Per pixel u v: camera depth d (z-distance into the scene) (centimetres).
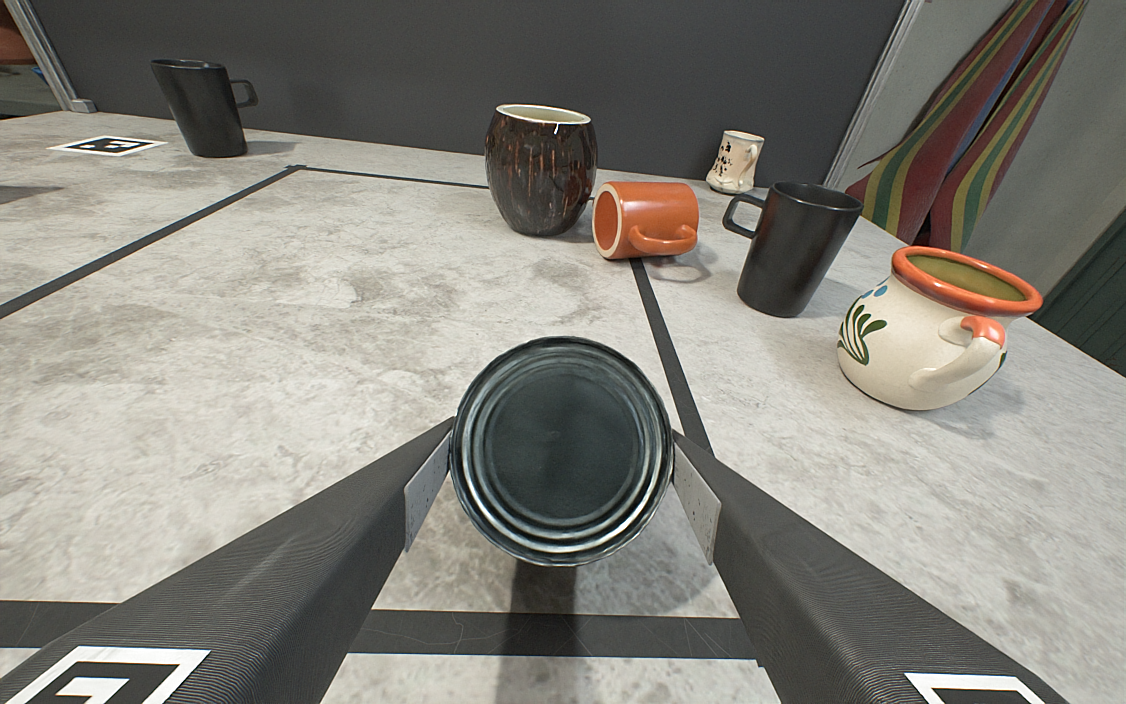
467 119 75.0
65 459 21.2
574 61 70.3
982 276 30.7
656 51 69.7
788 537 10.1
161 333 29.5
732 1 66.1
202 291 34.1
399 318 34.2
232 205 48.1
